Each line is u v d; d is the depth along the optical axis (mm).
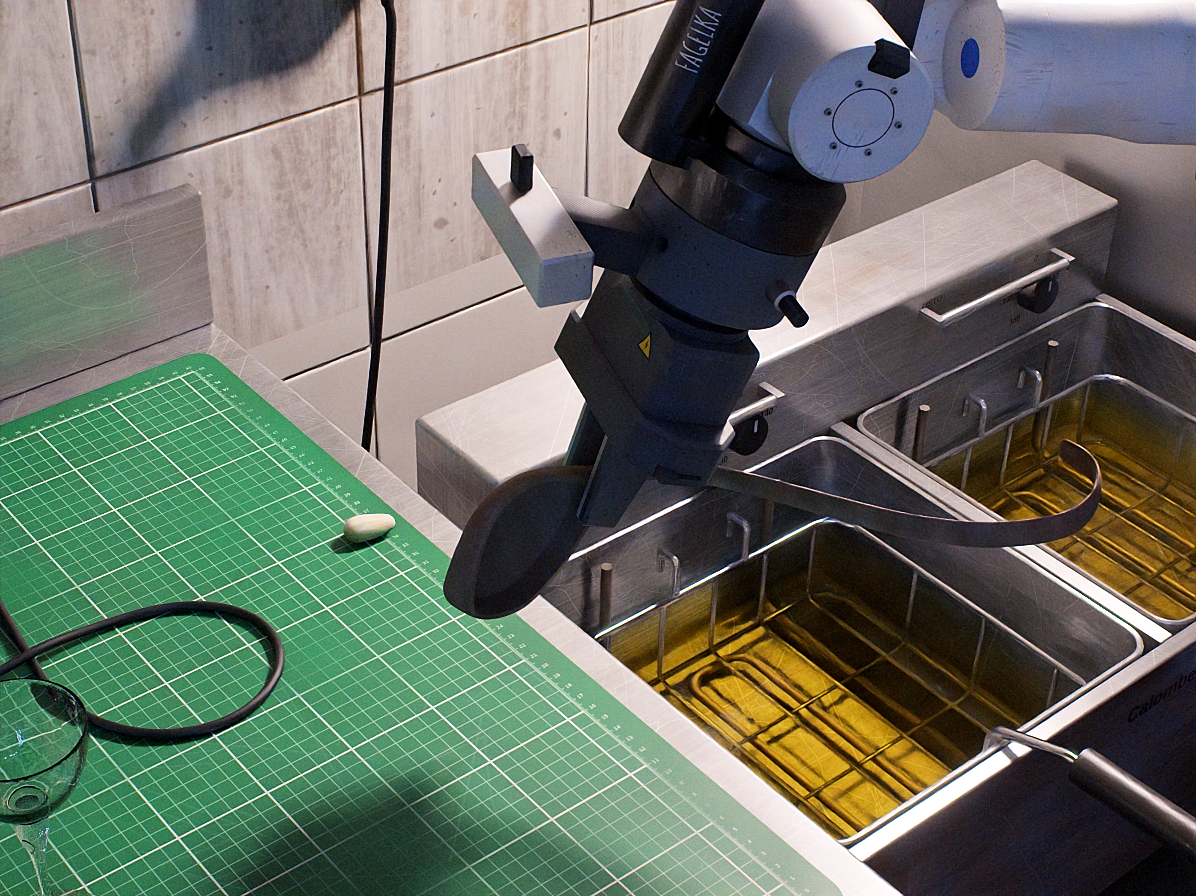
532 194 868
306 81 1317
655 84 852
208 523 1145
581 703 1030
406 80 1374
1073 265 1424
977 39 888
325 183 1369
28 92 1186
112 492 1167
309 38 1302
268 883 924
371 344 1473
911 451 1427
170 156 1277
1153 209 1463
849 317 1316
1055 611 1232
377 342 1384
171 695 1027
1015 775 1102
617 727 1016
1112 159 1476
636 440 916
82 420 1226
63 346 1257
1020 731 1113
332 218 1388
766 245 875
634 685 1048
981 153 1580
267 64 1290
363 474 1194
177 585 1099
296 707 1022
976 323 1412
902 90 821
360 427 1503
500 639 1070
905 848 1055
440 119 1409
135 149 1255
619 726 1017
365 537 1128
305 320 1417
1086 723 1132
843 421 1361
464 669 1049
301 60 1305
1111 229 1472
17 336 1230
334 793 973
